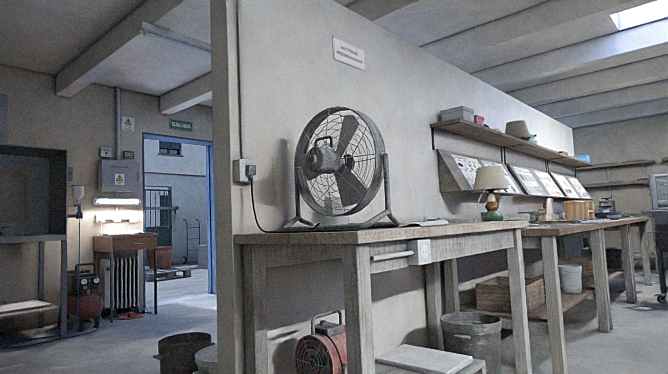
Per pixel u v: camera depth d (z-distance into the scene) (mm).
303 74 1952
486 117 3530
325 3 2110
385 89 2446
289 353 1757
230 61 1655
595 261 3184
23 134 4176
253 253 1564
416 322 2489
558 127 5181
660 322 3370
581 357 2617
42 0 3016
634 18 3831
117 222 4751
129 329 3865
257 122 1730
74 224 4436
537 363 2538
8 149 3653
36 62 4082
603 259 3237
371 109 2327
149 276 7374
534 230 2348
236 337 1575
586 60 4096
